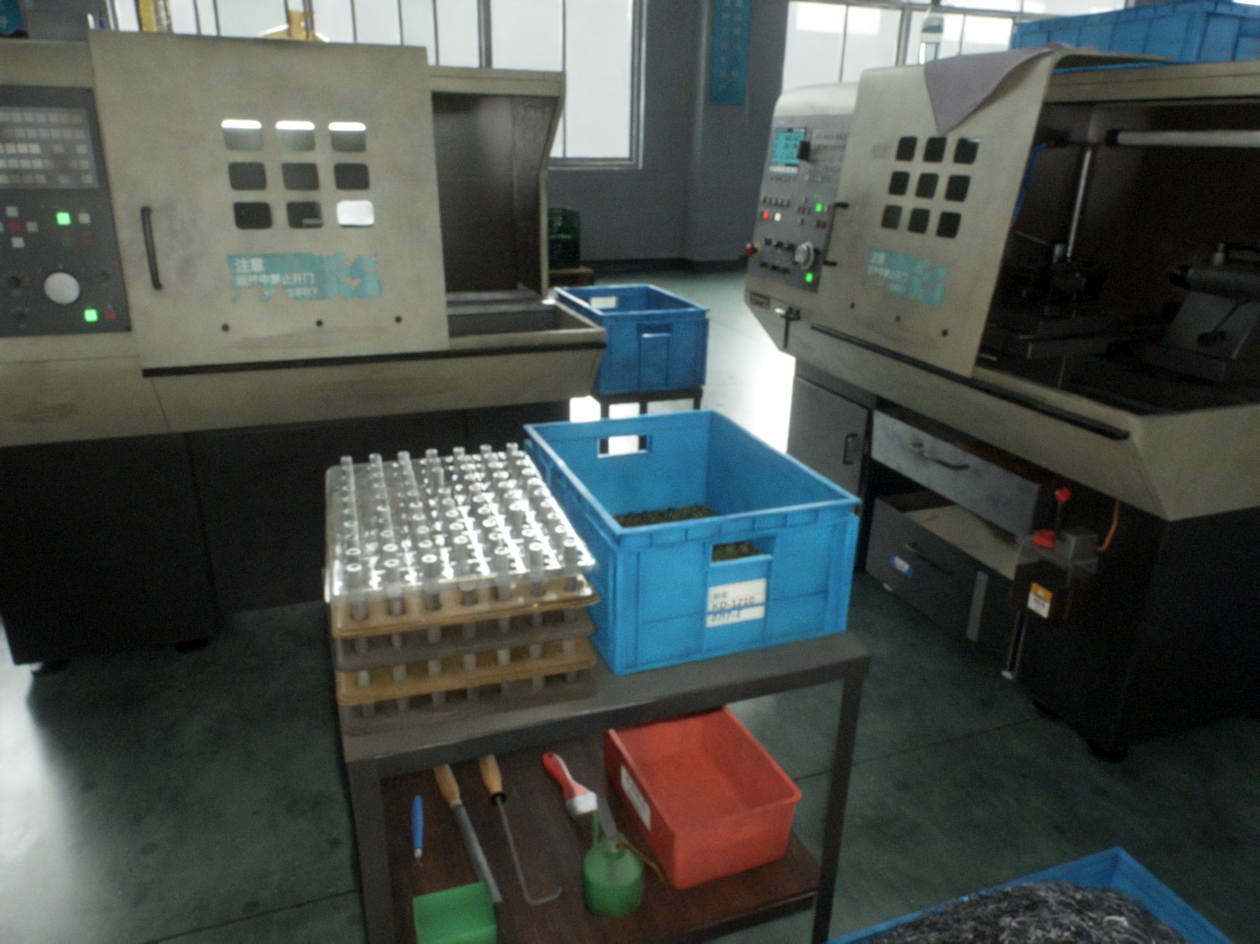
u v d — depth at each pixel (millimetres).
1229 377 1766
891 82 2163
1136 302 2491
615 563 1040
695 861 1274
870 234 2241
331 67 1854
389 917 1044
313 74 1846
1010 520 2129
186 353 1886
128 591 2224
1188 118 2292
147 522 2183
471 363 2158
